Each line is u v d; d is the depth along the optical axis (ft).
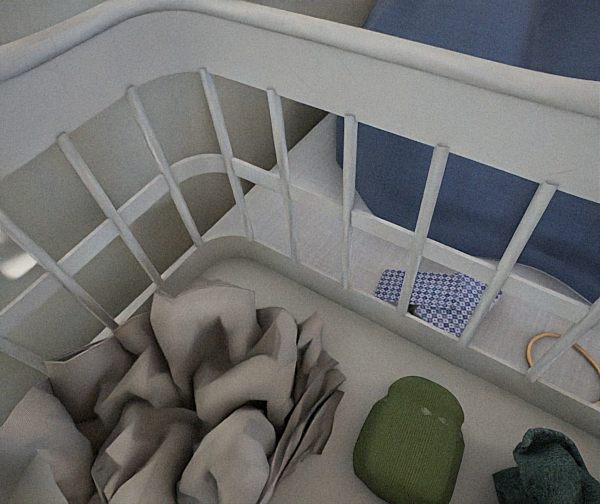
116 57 0.812
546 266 1.255
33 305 0.860
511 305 1.230
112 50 0.799
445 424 0.889
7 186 1.126
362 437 0.919
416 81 0.654
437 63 0.608
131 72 0.850
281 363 0.920
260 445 0.743
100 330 1.701
